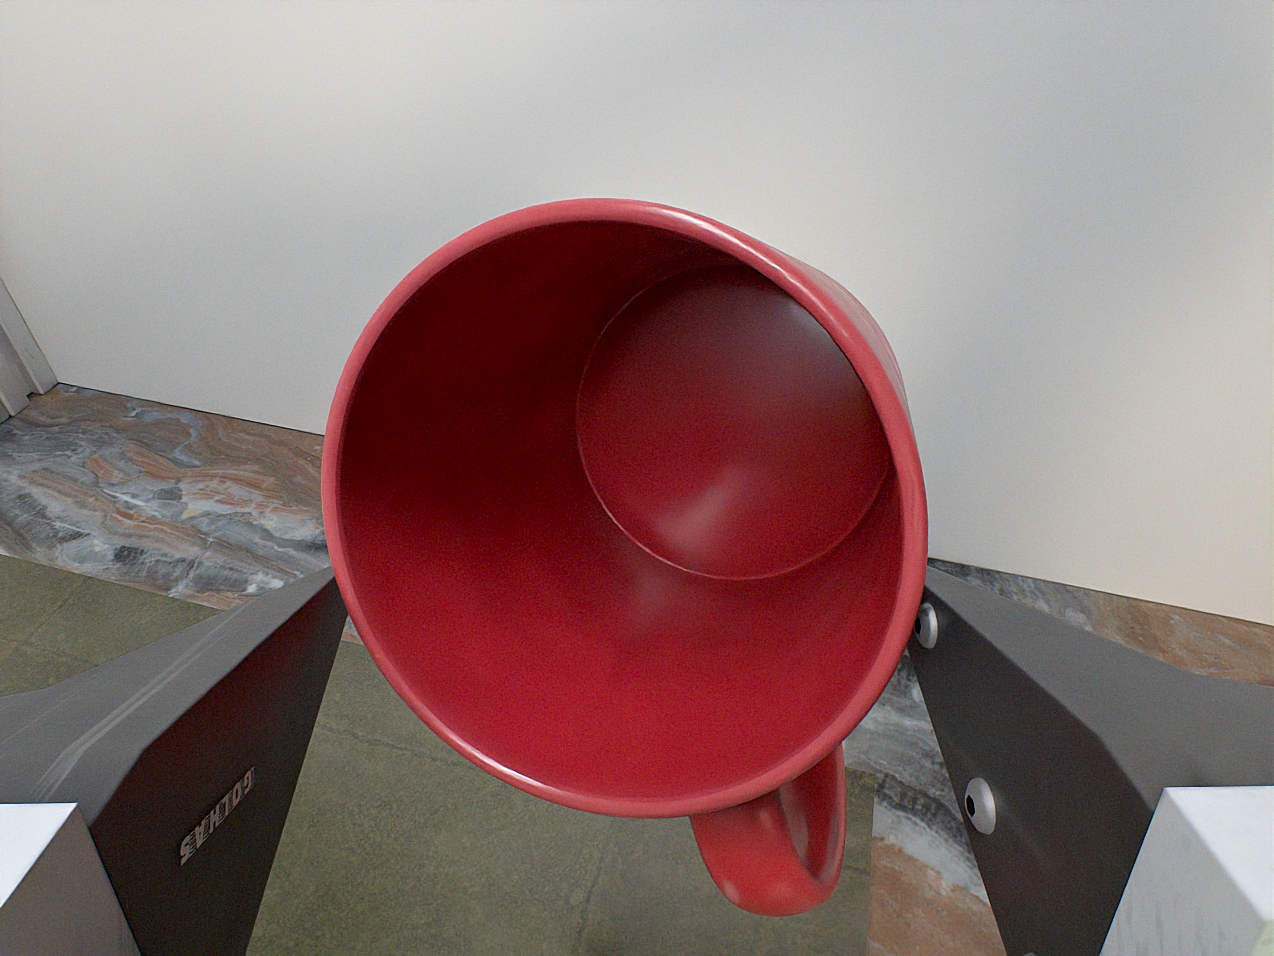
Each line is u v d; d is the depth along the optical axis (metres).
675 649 0.159
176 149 0.418
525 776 0.115
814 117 0.326
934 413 0.399
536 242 0.109
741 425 0.190
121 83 0.402
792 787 0.169
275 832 0.097
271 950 0.307
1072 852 0.076
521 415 0.172
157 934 0.073
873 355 0.090
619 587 0.180
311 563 0.451
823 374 0.182
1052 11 0.283
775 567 0.195
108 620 0.419
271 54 0.371
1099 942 0.072
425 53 0.352
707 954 0.308
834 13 0.301
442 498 0.142
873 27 0.301
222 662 0.089
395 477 0.129
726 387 0.189
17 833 0.060
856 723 0.098
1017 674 0.086
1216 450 0.372
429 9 0.339
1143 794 0.066
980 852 0.095
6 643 0.408
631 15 0.320
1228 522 0.395
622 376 0.196
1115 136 0.303
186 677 0.085
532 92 0.350
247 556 0.454
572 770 0.118
